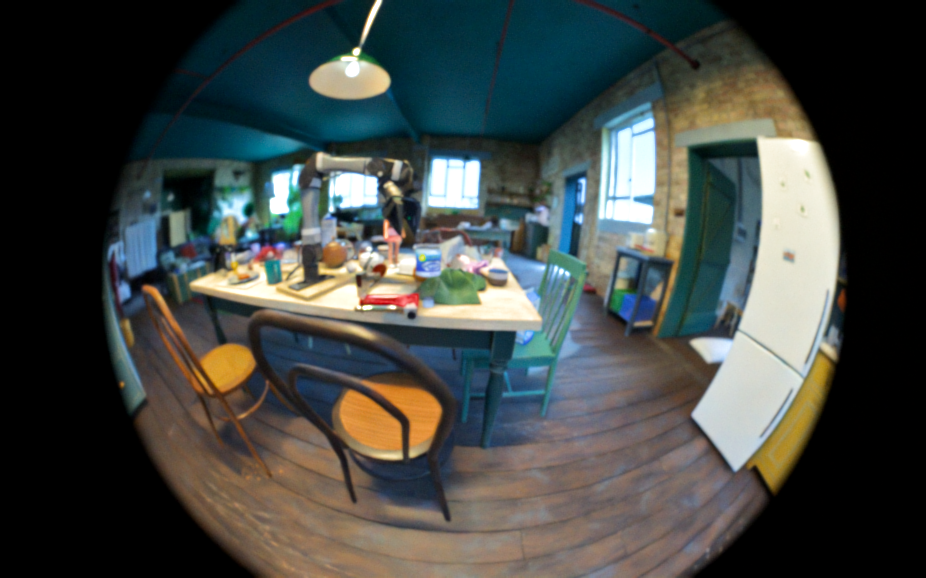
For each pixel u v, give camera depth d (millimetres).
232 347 645
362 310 559
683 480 456
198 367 295
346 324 246
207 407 374
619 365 1518
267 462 498
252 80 1310
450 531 467
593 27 1136
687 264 1651
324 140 5384
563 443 897
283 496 382
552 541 399
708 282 1709
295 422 798
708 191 1392
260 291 609
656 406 1028
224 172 4083
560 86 2731
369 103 3550
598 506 514
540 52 1918
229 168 4274
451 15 1299
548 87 2849
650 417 955
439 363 1531
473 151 6346
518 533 457
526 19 1292
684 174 1459
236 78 997
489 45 1906
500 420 1068
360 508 489
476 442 922
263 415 741
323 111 3438
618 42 1231
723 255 1603
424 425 557
